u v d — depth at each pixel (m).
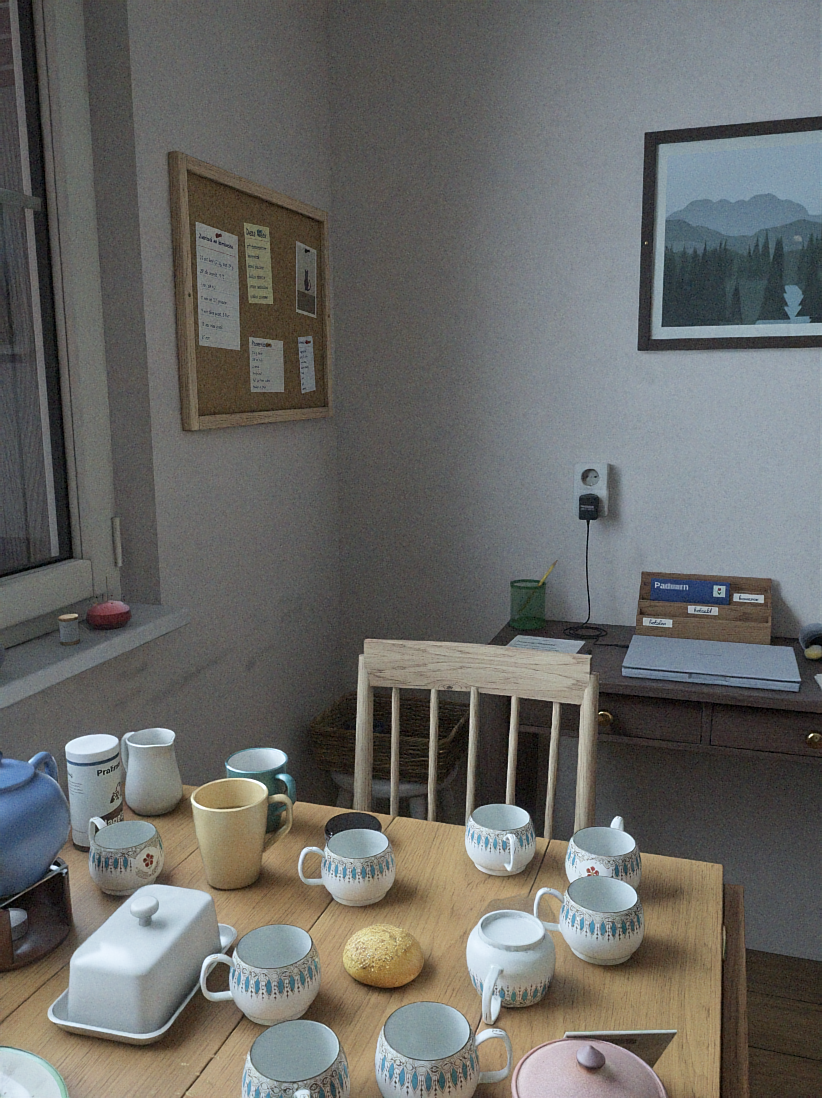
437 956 0.911
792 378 1.930
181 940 0.844
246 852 1.023
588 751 1.452
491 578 2.215
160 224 1.543
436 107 2.071
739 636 1.933
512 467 2.153
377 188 2.145
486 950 0.835
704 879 1.046
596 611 2.146
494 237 2.078
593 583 2.138
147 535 1.584
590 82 1.960
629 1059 0.639
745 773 2.098
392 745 1.560
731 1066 0.794
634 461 2.062
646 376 2.023
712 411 1.992
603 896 0.955
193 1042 0.796
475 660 1.513
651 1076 0.630
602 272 2.016
